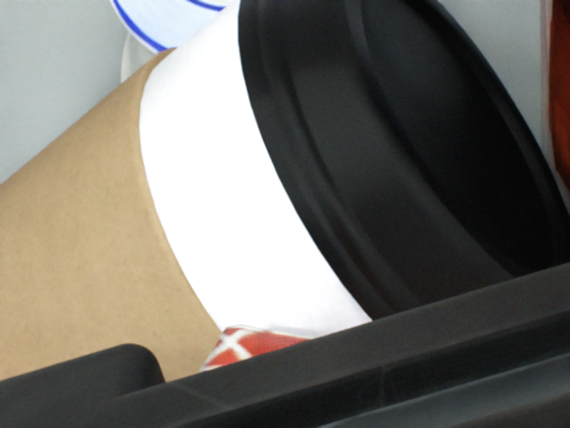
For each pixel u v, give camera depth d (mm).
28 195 234
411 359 91
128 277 218
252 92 207
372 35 221
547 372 90
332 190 203
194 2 264
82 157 228
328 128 204
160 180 216
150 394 98
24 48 322
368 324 98
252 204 208
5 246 233
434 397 91
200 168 212
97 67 318
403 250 204
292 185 203
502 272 208
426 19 244
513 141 248
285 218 205
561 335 91
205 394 95
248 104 208
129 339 220
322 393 92
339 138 203
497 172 234
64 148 234
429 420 89
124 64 310
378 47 220
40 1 326
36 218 230
